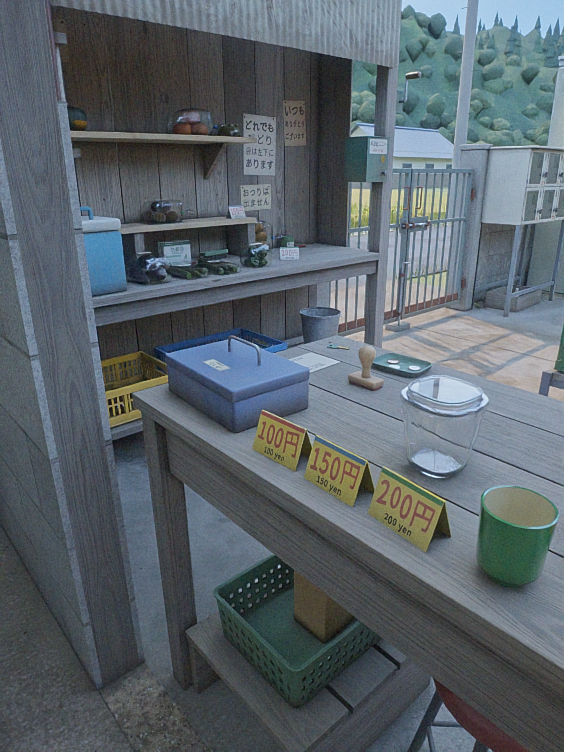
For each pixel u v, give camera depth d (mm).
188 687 1164
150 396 921
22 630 1319
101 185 2075
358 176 2350
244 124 2429
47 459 957
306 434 685
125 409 1966
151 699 1142
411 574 509
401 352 3363
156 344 2438
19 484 1252
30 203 808
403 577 519
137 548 1617
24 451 1104
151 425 926
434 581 496
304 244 2784
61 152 818
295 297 2945
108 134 1840
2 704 1128
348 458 620
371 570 597
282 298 2882
